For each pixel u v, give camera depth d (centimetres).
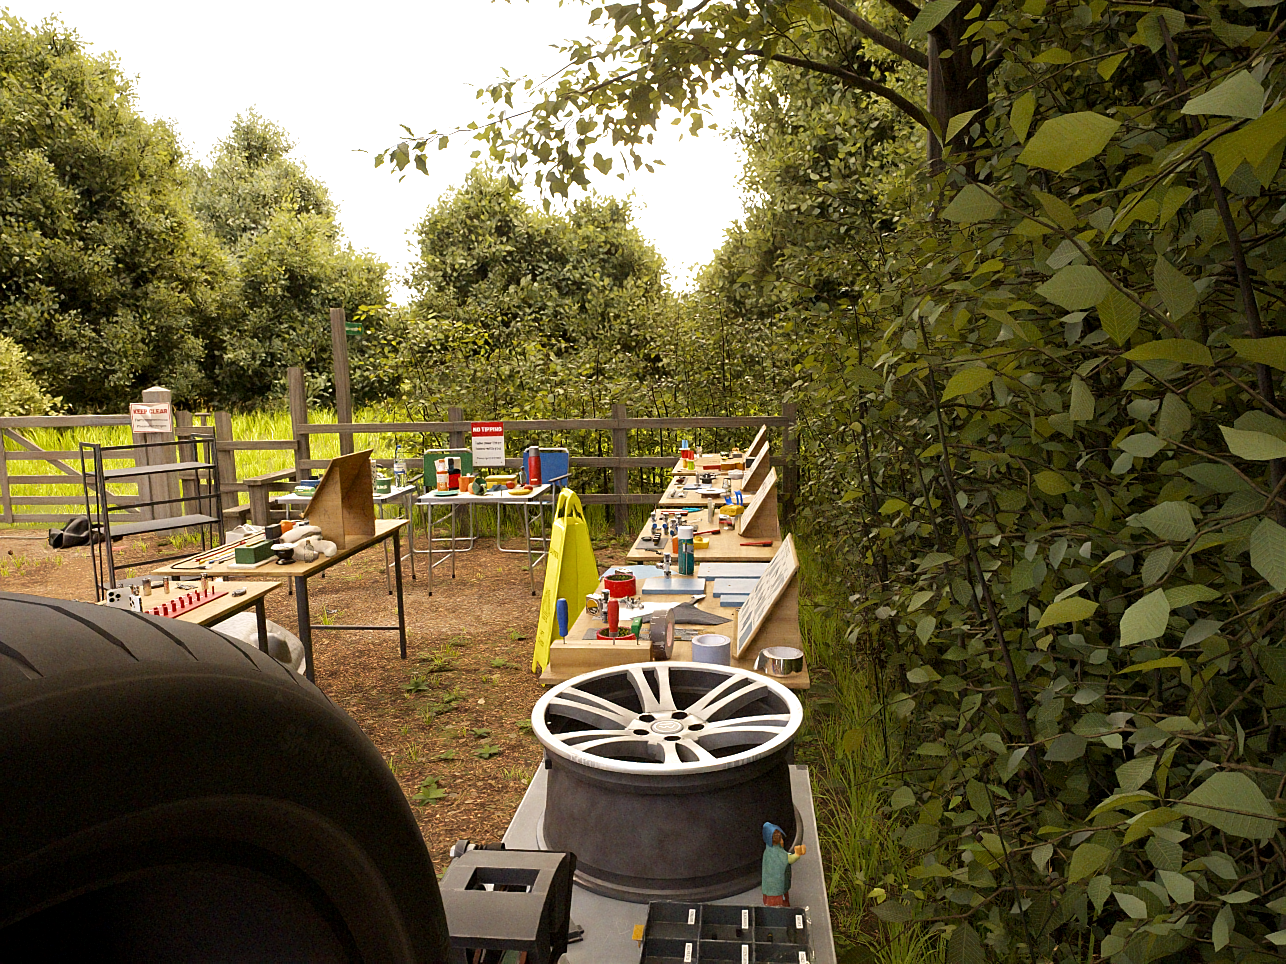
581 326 2298.4
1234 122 95.5
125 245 2173.5
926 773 278.0
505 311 2323.5
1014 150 230.0
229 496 853.3
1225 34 126.6
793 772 193.1
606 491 869.4
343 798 35.1
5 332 2035.9
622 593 315.3
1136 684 290.5
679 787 146.2
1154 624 94.5
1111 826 147.4
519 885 97.0
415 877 42.1
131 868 25.9
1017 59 250.3
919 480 266.0
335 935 38.6
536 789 188.2
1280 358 76.3
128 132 2229.8
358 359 2483.0
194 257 2397.0
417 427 819.3
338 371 851.8
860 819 281.8
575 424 802.7
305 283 2536.3
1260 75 86.5
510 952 96.0
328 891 37.8
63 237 2116.1
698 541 395.7
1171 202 125.0
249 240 4355.9
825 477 610.5
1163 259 83.8
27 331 1999.8
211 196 4476.0
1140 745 111.8
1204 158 123.2
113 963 51.7
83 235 2108.7
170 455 857.0
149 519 865.8
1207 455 110.1
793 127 2175.9
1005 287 280.6
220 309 2524.3
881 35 701.7
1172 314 87.8
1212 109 64.1
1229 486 102.6
